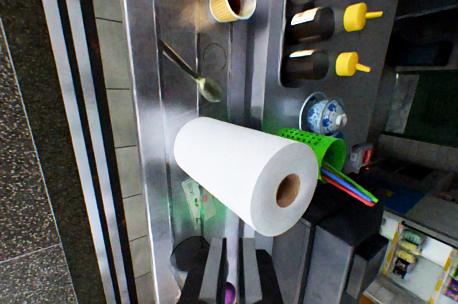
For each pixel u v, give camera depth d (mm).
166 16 334
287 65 402
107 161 1089
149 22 322
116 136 1084
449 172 2564
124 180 1165
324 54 369
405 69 2792
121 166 1137
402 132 3011
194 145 336
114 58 991
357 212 529
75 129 972
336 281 455
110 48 972
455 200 2248
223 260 79
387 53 2618
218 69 411
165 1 327
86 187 1061
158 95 358
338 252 440
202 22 369
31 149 904
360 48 583
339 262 442
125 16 305
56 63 875
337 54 527
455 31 2379
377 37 621
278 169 237
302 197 283
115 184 1142
